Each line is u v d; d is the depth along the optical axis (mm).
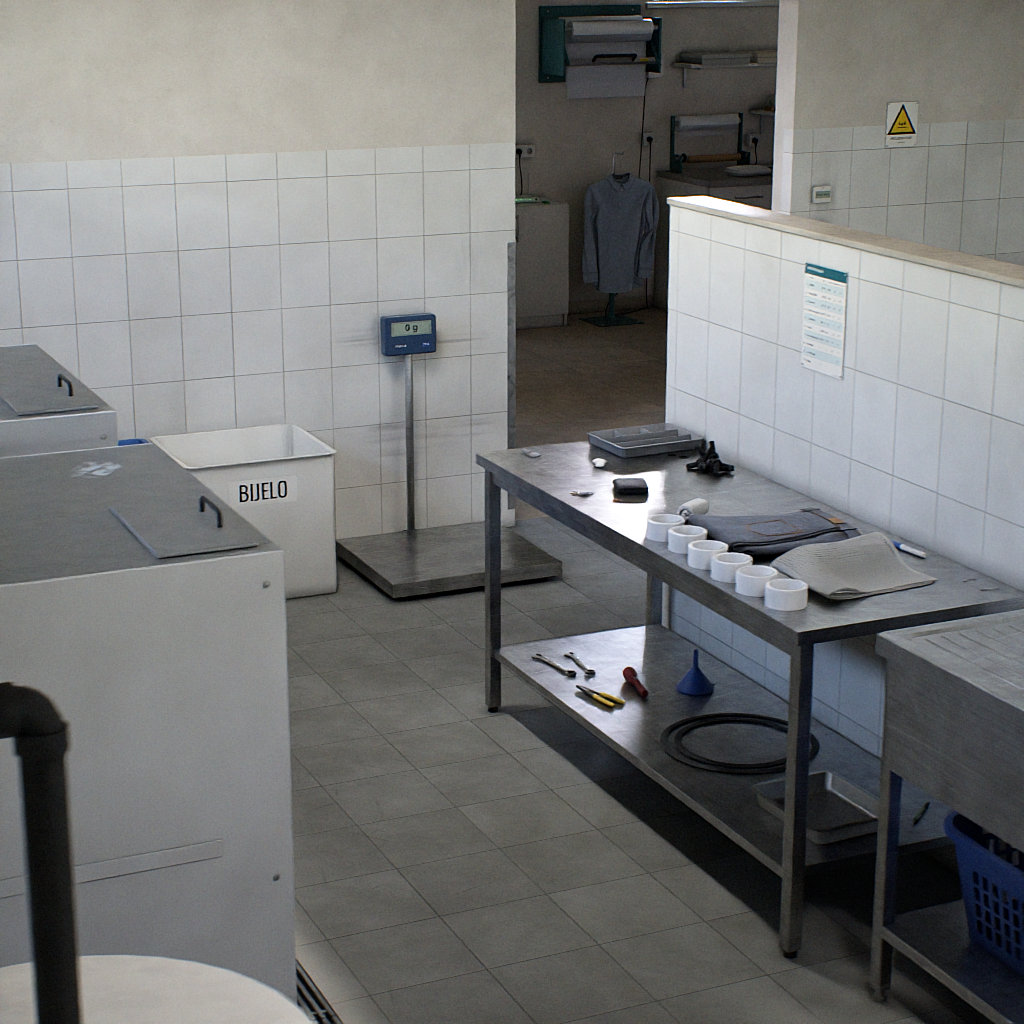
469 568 7711
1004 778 4151
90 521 3920
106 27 7347
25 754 1733
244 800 3825
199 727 3749
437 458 8326
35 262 7451
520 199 12773
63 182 7421
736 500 5755
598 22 12628
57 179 7409
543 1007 4704
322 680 6773
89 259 7530
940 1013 4682
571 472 6058
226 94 7588
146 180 7544
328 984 4808
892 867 4635
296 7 7616
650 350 12210
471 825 5666
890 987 4724
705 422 6331
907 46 8767
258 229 7769
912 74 8813
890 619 4764
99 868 3734
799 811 4820
